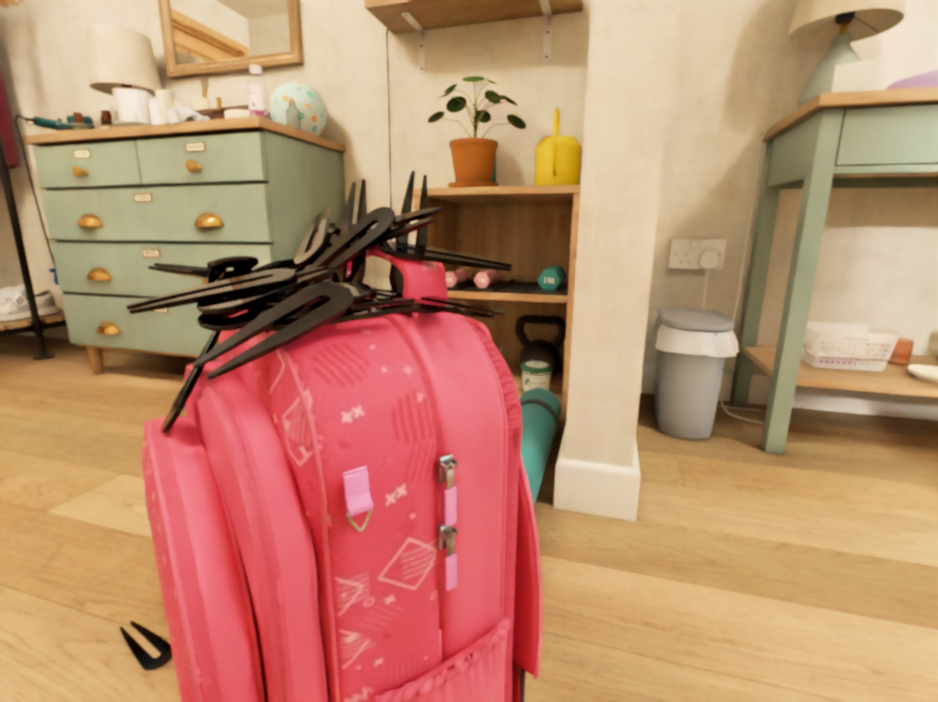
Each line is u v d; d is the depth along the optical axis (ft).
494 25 4.655
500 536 1.201
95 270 4.931
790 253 4.381
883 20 3.621
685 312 4.152
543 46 4.562
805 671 1.816
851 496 3.048
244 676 0.906
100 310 5.099
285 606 0.880
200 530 0.916
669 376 3.858
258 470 0.900
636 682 1.771
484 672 1.140
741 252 4.494
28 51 6.360
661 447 3.745
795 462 3.505
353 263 1.253
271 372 0.994
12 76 6.538
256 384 1.080
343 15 5.051
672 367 3.818
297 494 0.931
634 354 2.603
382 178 5.343
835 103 3.004
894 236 4.127
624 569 2.374
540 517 2.808
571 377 2.734
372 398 0.944
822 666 1.837
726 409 4.570
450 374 1.058
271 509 0.879
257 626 0.935
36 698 1.685
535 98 4.701
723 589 2.243
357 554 0.939
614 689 1.743
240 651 0.897
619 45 2.289
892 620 2.058
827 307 4.395
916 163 3.019
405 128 5.139
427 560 1.022
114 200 4.699
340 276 1.270
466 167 4.237
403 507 0.970
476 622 1.192
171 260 4.665
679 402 3.834
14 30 6.347
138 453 3.579
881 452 3.675
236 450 0.905
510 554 1.285
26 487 3.086
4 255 7.402
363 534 0.938
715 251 4.457
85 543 2.536
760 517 2.818
